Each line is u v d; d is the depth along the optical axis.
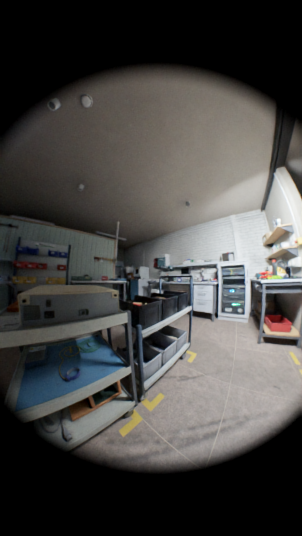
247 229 1.906
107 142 0.734
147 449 0.170
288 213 0.804
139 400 0.460
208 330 1.475
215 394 0.455
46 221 2.040
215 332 1.380
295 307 0.791
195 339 1.266
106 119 0.498
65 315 0.274
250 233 1.862
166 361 0.699
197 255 2.757
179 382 0.615
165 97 0.358
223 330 1.398
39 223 1.264
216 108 0.384
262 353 0.710
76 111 0.357
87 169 1.030
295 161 0.526
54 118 0.338
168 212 2.270
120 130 0.629
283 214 0.926
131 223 2.766
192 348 1.074
